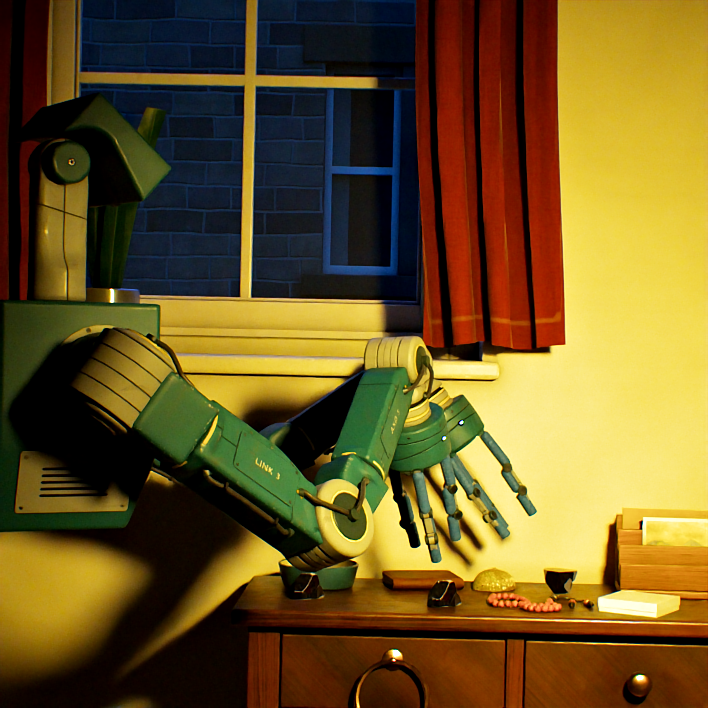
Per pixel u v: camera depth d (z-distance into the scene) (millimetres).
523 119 2650
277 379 2736
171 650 2748
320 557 2021
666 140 2715
